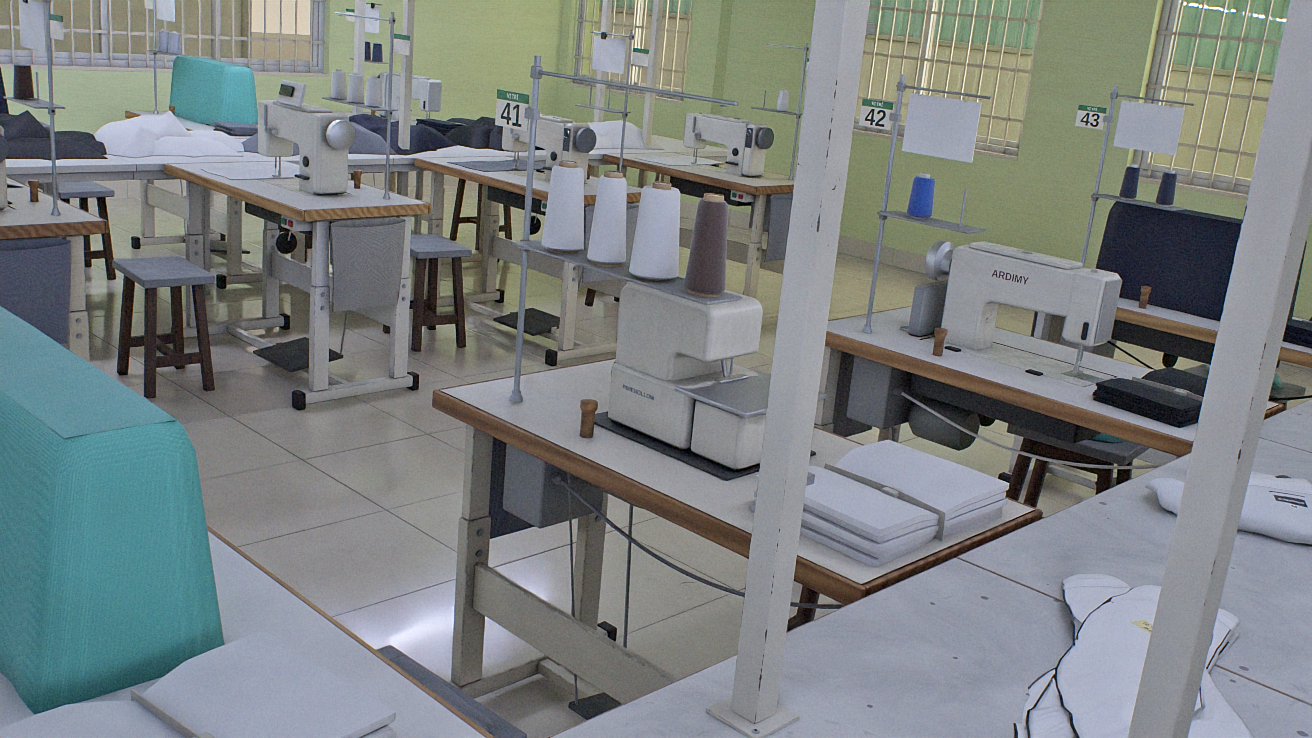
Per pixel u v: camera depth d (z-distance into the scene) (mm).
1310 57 955
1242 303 1015
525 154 6487
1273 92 977
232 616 1614
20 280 3759
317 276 4543
